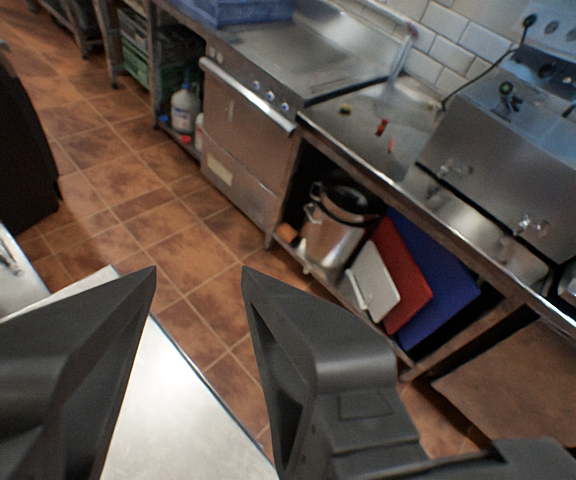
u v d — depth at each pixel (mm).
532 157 961
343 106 1319
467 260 1066
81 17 2588
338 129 1242
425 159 1189
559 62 1175
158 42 1967
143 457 457
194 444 482
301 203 1933
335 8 1718
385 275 1410
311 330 82
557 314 926
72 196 1771
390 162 1188
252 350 1498
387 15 1582
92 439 84
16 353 61
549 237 1021
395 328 1433
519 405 1166
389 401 73
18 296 679
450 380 1342
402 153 1247
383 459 62
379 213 1547
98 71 2563
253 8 1757
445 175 1107
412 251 1380
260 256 1833
